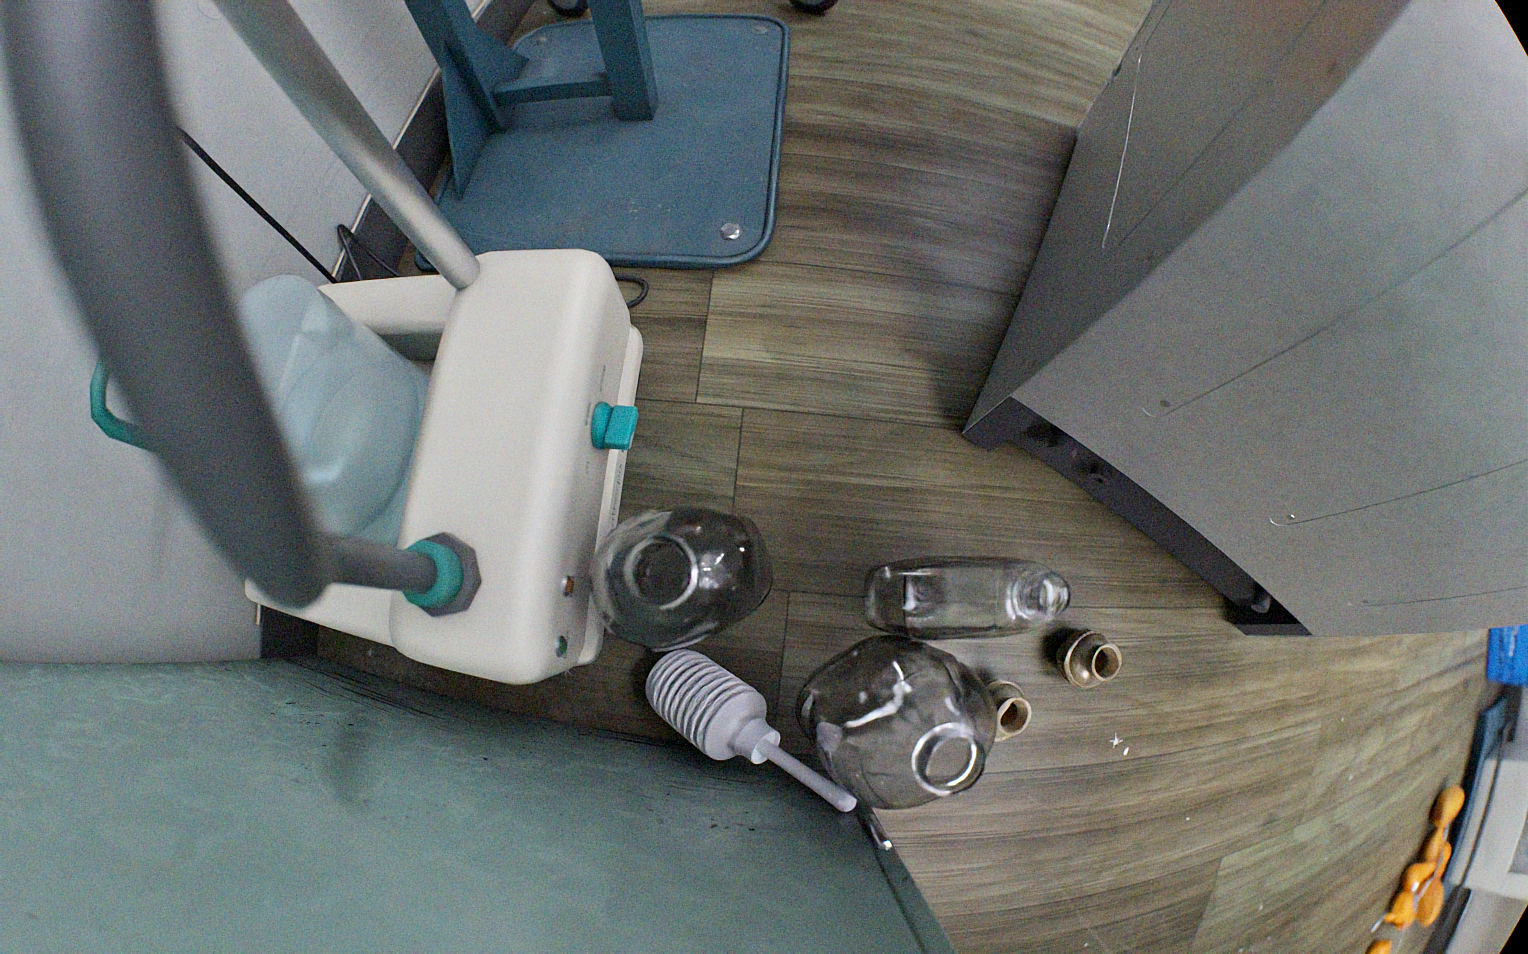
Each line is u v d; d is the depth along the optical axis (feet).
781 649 1.708
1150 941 1.348
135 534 0.904
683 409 1.874
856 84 2.190
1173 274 0.703
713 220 1.985
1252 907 1.297
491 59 1.846
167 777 0.508
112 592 0.807
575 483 1.168
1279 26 0.350
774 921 0.652
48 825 0.197
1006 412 1.470
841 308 1.934
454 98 1.785
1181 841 1.452
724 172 2.035
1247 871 1.360
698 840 0.933
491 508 1.071
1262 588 1.343
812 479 1.813
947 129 2.121
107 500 0.801
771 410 1.864
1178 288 0.718
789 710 1.667
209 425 0.166
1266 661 1.582
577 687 1.699
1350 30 0.181
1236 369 0.753
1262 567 1.158
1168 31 0.967
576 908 0.625
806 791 1.272
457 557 1.004
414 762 1.033
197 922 0.269
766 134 2.076
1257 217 0.491
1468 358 0.270
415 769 0.996
